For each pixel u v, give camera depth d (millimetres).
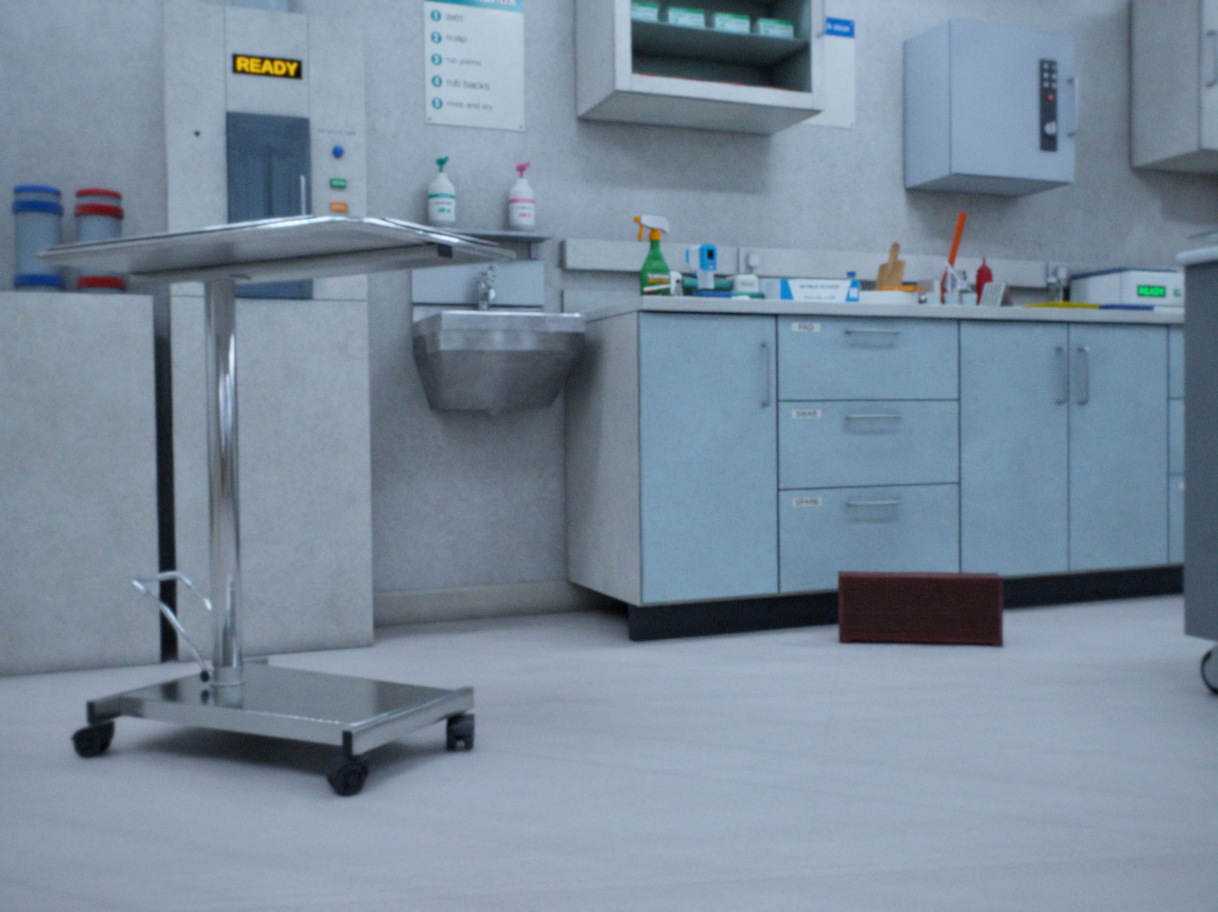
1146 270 4000
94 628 2814
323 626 3012
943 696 2444
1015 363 3447
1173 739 2102
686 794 1827
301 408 2981
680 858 1562
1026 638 3066
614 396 3173
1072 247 4281
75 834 1681
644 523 3015
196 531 2893
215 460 2154
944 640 2978
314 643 3005
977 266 4064
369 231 1791
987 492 3418
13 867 1558
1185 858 1541
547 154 3529
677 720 2276
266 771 1974
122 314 2823
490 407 3267
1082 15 4278
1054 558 3515
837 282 3287
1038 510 3489
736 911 1392
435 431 3418
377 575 3363
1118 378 3594
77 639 2800
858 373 3246
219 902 1436
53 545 2777
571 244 3509
